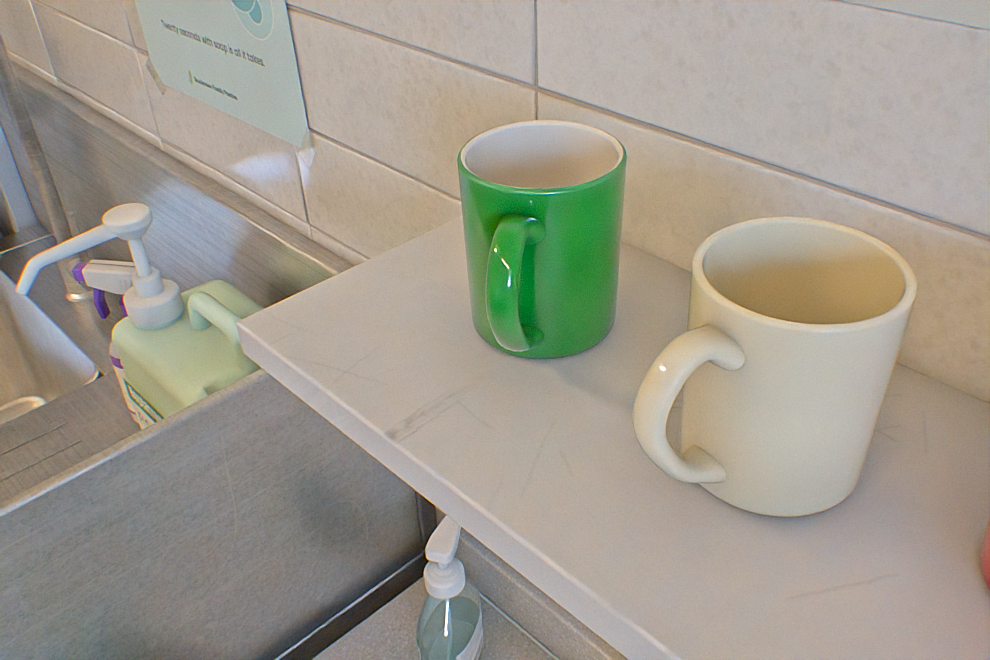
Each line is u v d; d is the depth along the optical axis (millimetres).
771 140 441
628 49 481
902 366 436
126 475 627
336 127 735
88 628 658
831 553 345
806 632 317
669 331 467
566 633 781
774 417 328
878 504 365
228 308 872
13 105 1170
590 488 377
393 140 683
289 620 813
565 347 443
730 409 337
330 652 827
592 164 453
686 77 462
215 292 897
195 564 706
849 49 393
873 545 348
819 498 352
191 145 971
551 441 402
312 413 728
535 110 557
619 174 408
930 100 377
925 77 374
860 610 324
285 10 711
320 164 781
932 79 372
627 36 478
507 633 837
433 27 592
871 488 372
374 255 781
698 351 312
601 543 353
